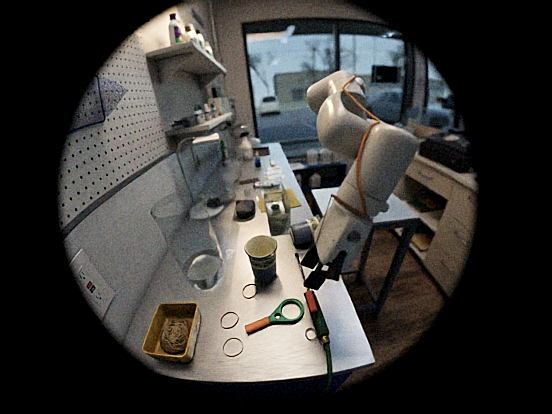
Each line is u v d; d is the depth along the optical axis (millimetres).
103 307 345
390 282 962
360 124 296
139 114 567
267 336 392
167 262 626
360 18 1991
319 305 426
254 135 2686
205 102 1411
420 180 1342
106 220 414
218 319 437
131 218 508
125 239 472
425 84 2397
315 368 322
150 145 624
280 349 365
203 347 377
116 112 459
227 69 2266
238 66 2257
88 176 362
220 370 333
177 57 691
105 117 407
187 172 948
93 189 374
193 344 369
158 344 376
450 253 1078
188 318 438
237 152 1905
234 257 623
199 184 1101
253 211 831
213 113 1085
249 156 1581
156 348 366
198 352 367
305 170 2980
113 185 440
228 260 613
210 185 1201
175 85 890
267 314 440
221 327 418
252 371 329
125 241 471
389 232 1879
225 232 749
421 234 1593
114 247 428
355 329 380
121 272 437
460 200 985
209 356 359
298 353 353
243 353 363
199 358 355
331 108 318
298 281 516
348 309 425
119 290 417
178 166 853
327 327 377
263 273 495
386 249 1682
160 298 498
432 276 1319
